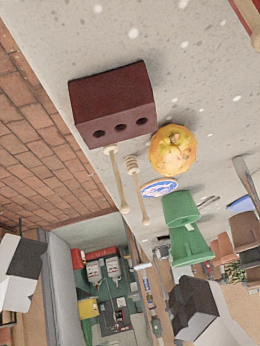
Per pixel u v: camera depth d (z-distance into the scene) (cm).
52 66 24.5
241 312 254.5
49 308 285.1
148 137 38.9
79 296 420.2
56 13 20.4
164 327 258.2
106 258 524.3
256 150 52.5
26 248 8.9
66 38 22.4
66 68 25.0
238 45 27.4
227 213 98.1
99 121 24.7
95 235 408.4
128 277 546.7
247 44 27.6
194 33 24.9
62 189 237.6
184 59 27.4
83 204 282.6
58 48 23.0
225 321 9.5
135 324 513.0
